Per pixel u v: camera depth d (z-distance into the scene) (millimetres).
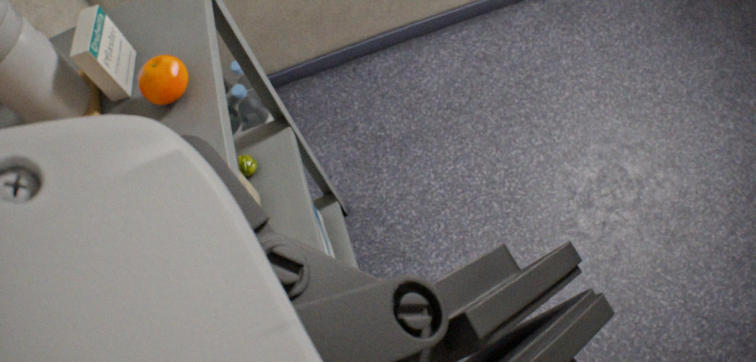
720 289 1238
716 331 1191
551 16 1730
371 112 1652
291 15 1540
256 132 1104
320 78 1744
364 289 82
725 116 1464
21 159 51
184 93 659
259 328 54
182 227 56
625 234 1353
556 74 1620
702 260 1283
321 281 85
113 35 654
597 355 1219
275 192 1030
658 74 1566
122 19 750
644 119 1502
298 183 1032
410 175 1531
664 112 1503
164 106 655
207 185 61
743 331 1177
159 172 58
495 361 95
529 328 111
